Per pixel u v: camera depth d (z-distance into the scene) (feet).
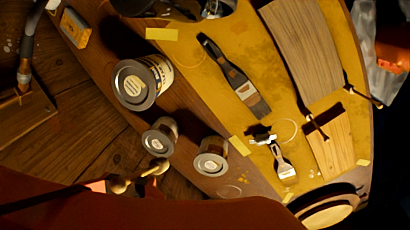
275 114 1.054
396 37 0.736
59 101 0.831
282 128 1.100
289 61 0.811
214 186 1.565
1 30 0.479
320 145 1.055
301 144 1.145
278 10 0.685
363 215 6.456
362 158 1.122
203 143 1.150
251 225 0.173
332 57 0.740
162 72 0.841
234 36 0.850
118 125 1.240
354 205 1.350
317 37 0.708
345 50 0.743
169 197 1.291
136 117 1.261
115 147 1.109
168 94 1.106
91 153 0.905
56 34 0.951
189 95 1.085
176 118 1.198
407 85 2.705
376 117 3.479
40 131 0.638
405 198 5.098
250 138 1.186
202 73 0.993
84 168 0.807
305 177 1.332
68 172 0.699
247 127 1.141
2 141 0.394
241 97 0.982
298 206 1.620
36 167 0.537
